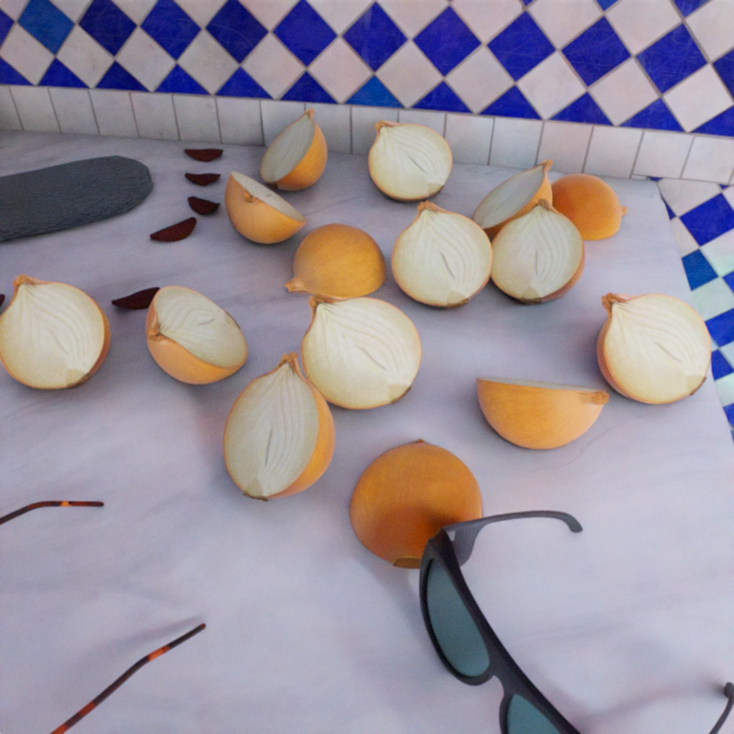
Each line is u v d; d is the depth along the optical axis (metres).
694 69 0.633
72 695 0.338
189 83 0.732
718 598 0.375
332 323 0.465
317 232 0.572
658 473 0.438
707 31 0.608
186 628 0.364
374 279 0.570
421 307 0.561
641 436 0.461
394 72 0.687
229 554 0.397
